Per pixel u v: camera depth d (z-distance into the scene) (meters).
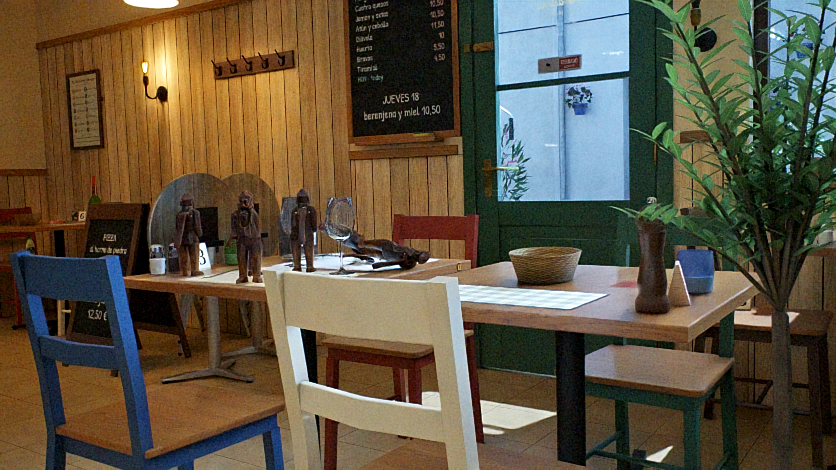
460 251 3.867
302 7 4.353
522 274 1.681
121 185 5.505
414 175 3.994
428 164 3.938
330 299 1.080
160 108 5.174
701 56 3.113
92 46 5.571
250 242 1.830
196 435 1.591
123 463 1.564
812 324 2.512
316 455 1.224
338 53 4.226
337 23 4.213
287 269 1.166
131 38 5.298
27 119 5.940
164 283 1.926
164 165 5.200
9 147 5.830
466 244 2.608
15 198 5.876
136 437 1.496
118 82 5.424
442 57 3.819
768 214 0.903
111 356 1.491
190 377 3.787
